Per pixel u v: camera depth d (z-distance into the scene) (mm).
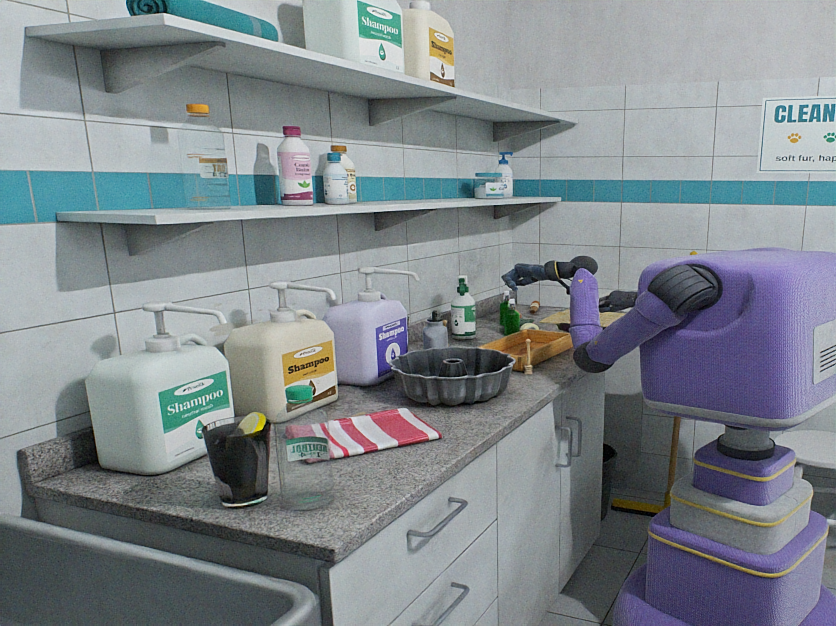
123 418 1093
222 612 847
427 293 2150
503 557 1486
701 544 1618
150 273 1261
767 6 2206
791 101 2237
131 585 895
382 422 1344
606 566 2195
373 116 1789
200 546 1001
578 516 1962
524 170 2596
